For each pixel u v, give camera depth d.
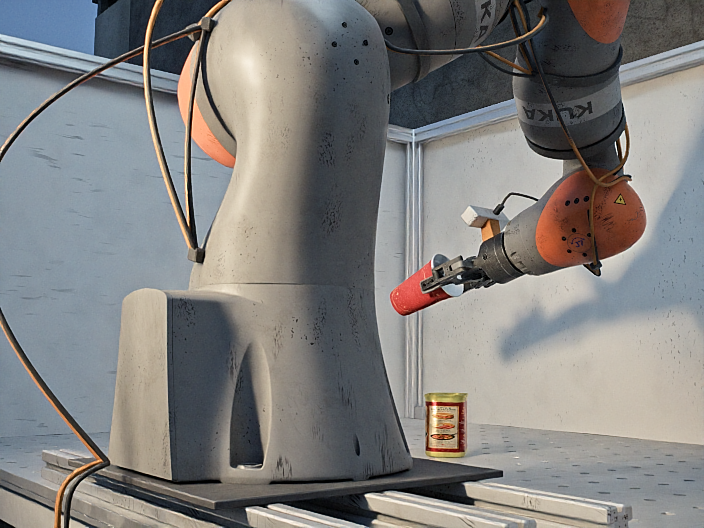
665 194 1.444
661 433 1.416
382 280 1.884
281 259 0.700
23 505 0.949
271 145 0.697
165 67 3.307
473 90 1.997
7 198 1.397
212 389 0.672
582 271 1.575
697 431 1.367
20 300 1.396
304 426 0.667
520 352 1.675
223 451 0.658
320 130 0.696
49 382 1.418
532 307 1.656
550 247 1.207
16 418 1.378
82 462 0.768
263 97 0.699
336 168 0.707
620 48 1.075
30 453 1.144
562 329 1.598
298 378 0.681
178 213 0.727
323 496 0.623
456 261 1.297
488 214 1.331
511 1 0.949
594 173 1.180
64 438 1.352
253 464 0.667
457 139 1.862
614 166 1.239
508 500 0.668
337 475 0.661
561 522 0.633
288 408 0.670
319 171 0.701
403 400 1.888
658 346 1.432
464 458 1.137
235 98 0.721
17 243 1.400
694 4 1.570
